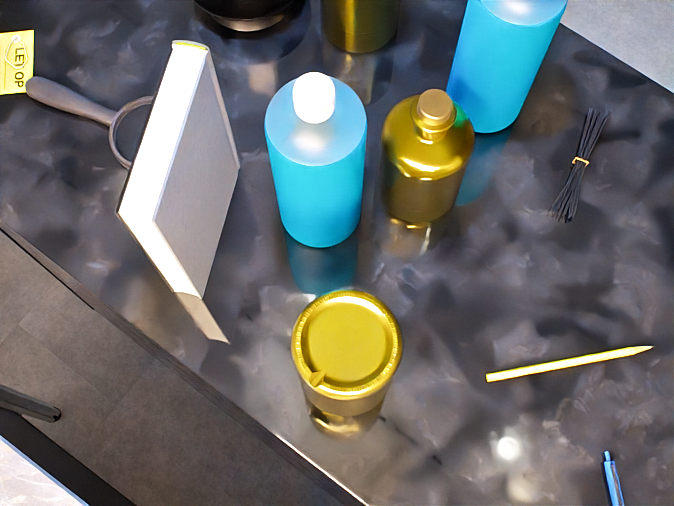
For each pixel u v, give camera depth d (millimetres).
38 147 824
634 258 786
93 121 832
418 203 743
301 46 857
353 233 794
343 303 600
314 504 1679
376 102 837
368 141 824
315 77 576
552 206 802
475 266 784
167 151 589
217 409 1738
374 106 836
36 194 808
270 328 766
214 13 825
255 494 1685
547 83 843
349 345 592
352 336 594
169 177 585
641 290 776
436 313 770
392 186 735
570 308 771
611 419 739
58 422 1731
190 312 771
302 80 576
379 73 847
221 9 833
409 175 692
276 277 781
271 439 1010
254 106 836
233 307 773
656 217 798
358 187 693
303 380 590
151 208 576
